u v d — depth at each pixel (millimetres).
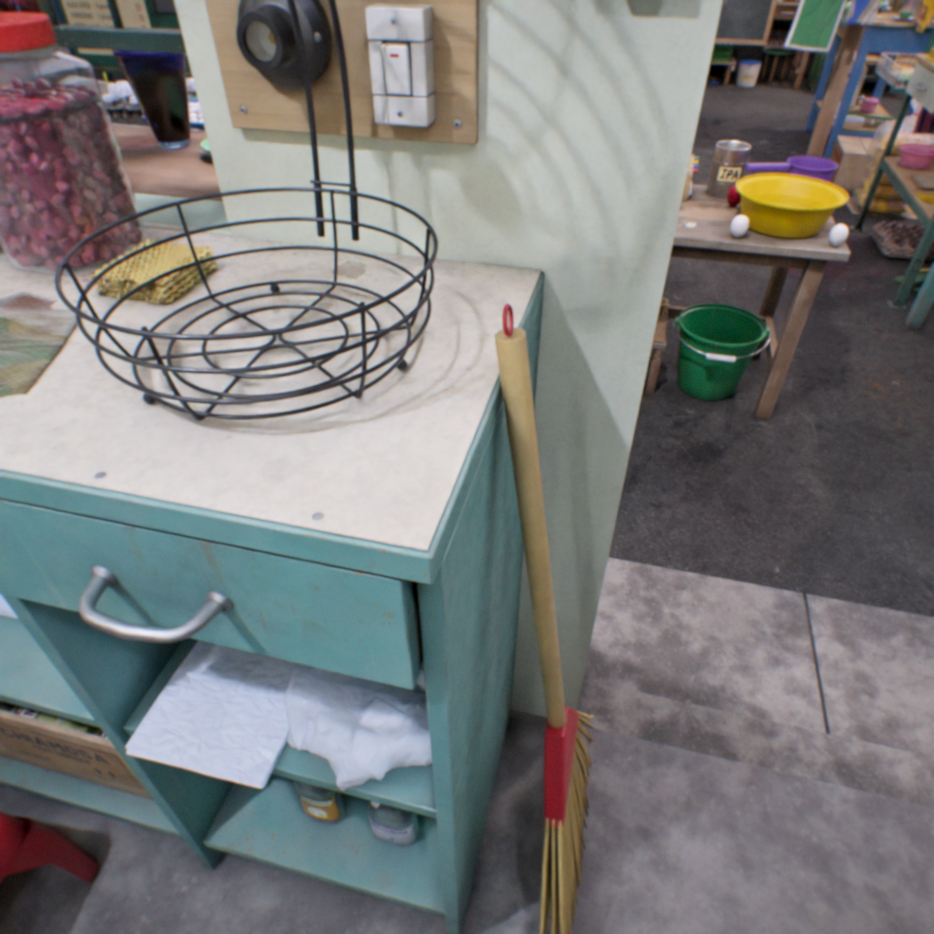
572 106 596
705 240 1717
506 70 591
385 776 745
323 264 706
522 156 634
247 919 1029
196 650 859
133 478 442
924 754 1232
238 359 558
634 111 587
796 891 1060
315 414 498
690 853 1102
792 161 1925
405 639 459
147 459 457
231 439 474
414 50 563
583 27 556
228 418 474
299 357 561
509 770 1208
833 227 1656
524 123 615
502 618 848
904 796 1174
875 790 1182
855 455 1904
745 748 1240
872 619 1465
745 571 1571
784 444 1943
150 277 632
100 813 1067
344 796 1076
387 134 640
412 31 554
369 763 709
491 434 531
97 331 513
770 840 1118
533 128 616
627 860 1094
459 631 532
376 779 743
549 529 952
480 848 1104
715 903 1047
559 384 789
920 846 1111
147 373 541
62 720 1086
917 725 1276
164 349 570
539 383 796
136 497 431
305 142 678
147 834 1123
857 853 1103
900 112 2883
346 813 1056
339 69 613
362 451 464
